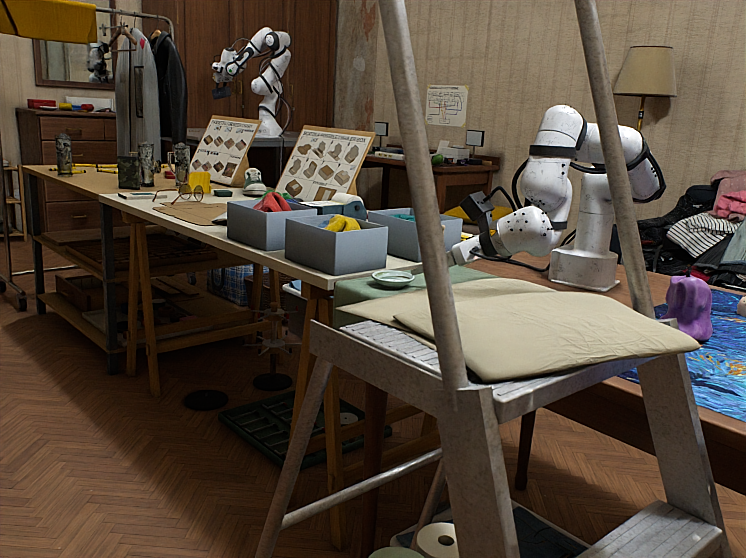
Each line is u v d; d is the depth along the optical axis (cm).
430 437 198.0
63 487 198.5
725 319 139.0
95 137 498.8
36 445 220.7
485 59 486.5
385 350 69.8
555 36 442.2
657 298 152.5
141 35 367.9
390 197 579.6
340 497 97.4
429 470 217.8
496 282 92.9
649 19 395.4
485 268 171.8
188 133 451.9
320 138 264.1
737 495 214.6
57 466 209.2
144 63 361.1
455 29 503.8
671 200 398.3
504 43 472.6
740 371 110.7
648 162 138.1
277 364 296.8
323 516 190.9
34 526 180.8
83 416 241.2
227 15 529.9
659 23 391.4
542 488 211.4
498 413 59.3
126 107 394.1
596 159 136.5
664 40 390.4
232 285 377.0
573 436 246.4
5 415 239.3
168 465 212.6
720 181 351.0
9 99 500.6
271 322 269.9
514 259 184.0
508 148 480.7
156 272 279.8
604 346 69.2
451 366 60.5
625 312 78.7
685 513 83.6
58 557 169.5
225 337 278.3
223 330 277.1
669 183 397.9
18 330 321.1
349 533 184.1
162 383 271.4
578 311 78.4
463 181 468.5
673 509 84.3
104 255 264.2
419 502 200.1
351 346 72.2
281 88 469.9
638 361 75.0
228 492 199.9
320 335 76.2
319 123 610.4
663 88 366.1
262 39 450.9
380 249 163.7
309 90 595.5
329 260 156.3
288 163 272.5
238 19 536.7
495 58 479.8
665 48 366.0
